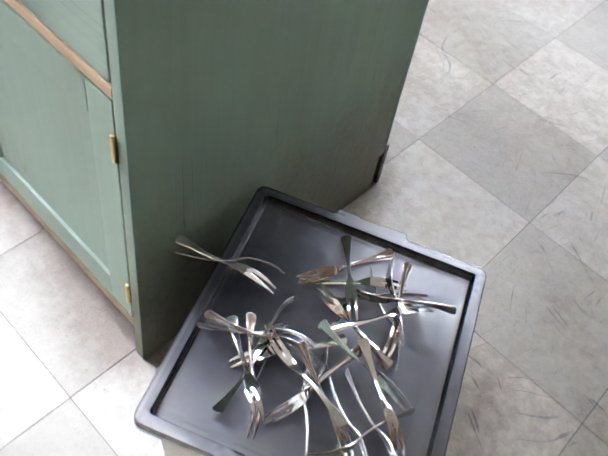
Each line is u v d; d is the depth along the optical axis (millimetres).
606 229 1530
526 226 1505
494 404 1236
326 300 989
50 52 853
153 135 854
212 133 945
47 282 1269
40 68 917
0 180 1396
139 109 806
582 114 1761
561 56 1901
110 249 1046
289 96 1035
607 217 1552
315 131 1164
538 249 1469
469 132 1664
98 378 1171
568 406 1253
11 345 1186
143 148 855
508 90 1781
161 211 967
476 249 1447
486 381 1262
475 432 1199
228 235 1156
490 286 1394
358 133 1296
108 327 1230
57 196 1123
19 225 1337
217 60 858
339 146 1268
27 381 1151
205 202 1039
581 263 1461
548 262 1451
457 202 1521
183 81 835
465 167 1590
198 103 882
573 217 1539
